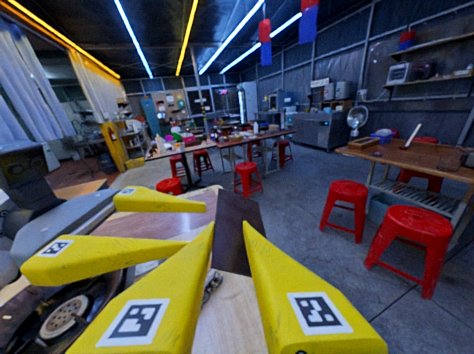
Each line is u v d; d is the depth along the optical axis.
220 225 0.182
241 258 0.160
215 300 0.463
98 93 3.801
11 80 1.791
